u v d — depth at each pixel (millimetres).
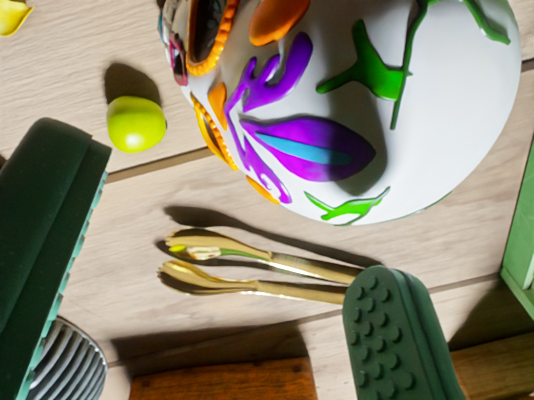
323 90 86
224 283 267
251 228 254
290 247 266
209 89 116
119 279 270
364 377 78
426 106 88
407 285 83
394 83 84
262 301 295
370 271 89
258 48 95
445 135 94
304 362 333
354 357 83
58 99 196
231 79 104
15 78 188
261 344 326
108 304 283
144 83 195
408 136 90
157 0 174
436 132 92
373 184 97
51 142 55
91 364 300
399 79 84
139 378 327
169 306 290
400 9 83
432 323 78
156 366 332
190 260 265
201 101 122
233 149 117
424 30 84
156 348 317
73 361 285
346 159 91
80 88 193
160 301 286
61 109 199
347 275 270
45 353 269
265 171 105
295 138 93
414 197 106
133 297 281
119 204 234
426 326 76
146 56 187
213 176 229
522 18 192
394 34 83
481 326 338
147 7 175
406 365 72
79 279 266
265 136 97
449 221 265
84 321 291
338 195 101
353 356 84
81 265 259
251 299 293
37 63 185
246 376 324
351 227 260
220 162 224
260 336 320
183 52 130
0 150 208
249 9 100
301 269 256
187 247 231
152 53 187
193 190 233
